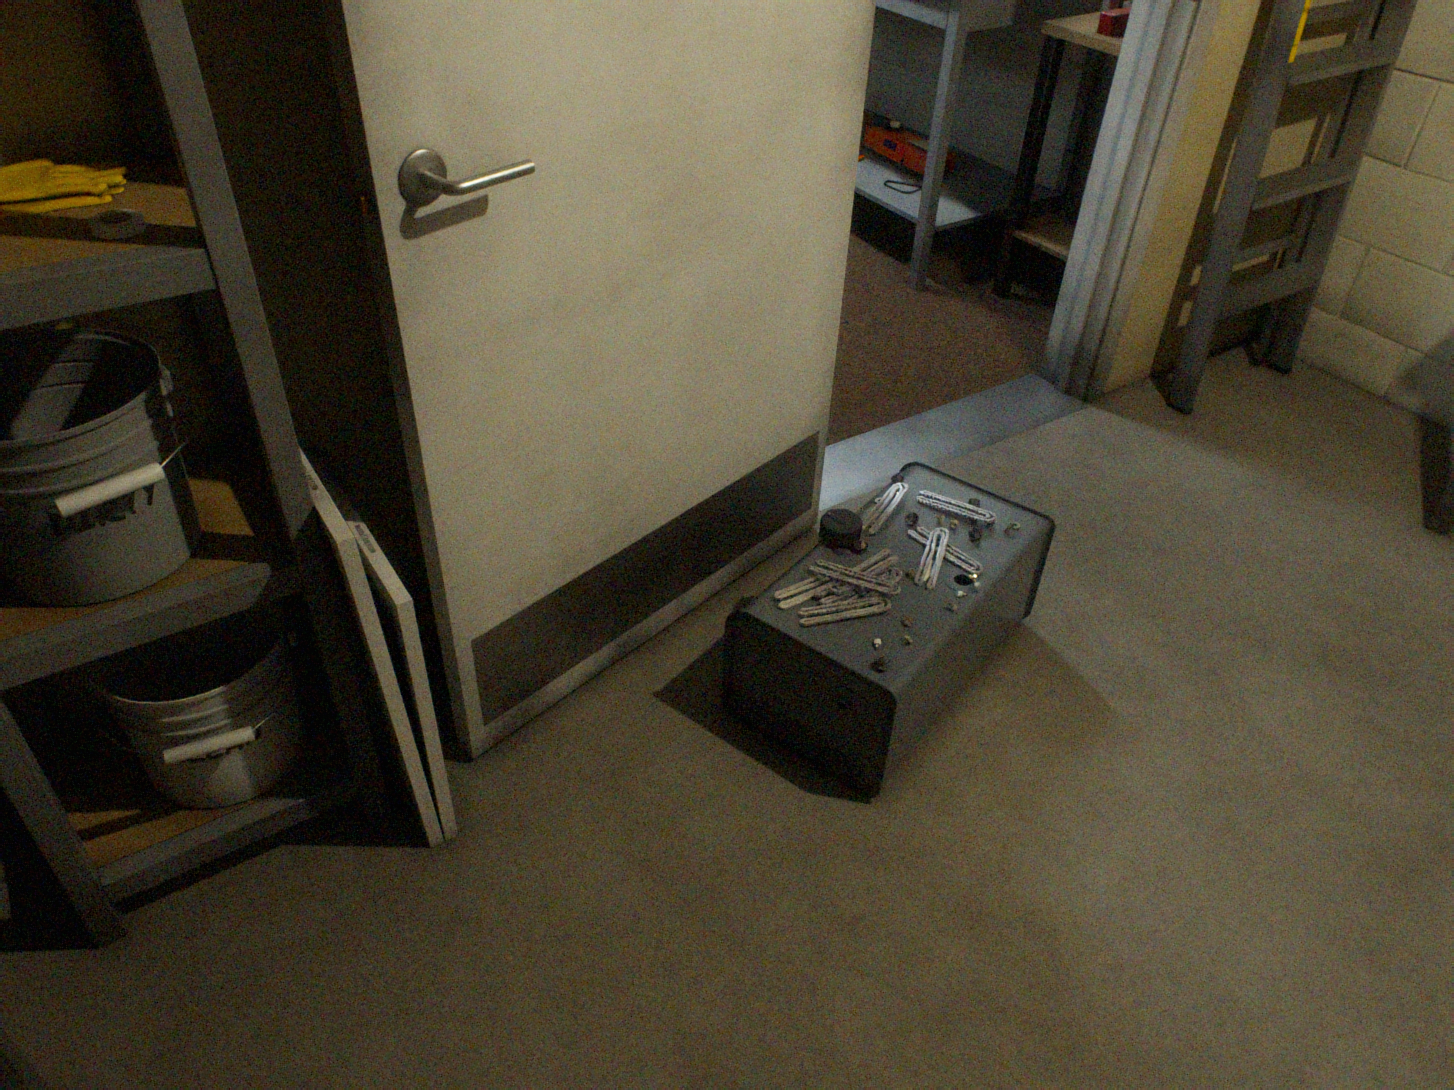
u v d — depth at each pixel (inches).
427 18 46.02
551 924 63.13
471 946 61.91
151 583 52.89
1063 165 135.84
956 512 78.24
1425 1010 60.94
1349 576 90.89
